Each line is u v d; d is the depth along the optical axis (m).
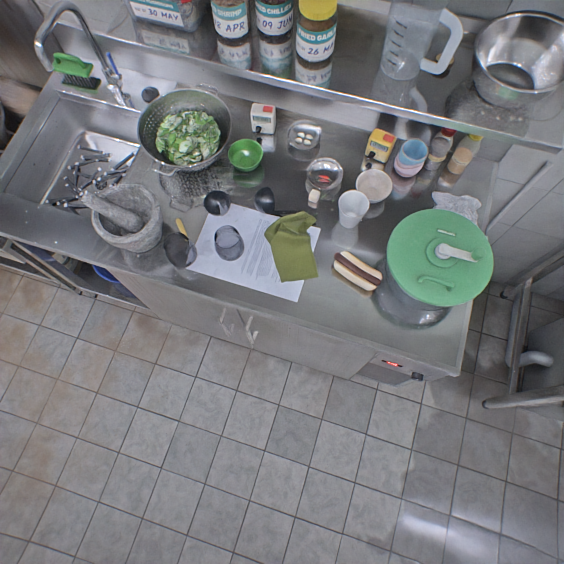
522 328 1.804
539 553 1.747
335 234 1.271
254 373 1.981
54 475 1.849
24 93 1.740
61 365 2.001
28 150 1.419
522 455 1.859
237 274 1.232
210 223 1.286
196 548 1.755
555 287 1.983
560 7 0.931
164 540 1.766
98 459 1.868
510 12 0.901
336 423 1.908
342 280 1.223
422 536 1.763
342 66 0.977
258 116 1.313
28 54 1.588
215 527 1.780
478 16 0.983
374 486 1.824
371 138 1.276
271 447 1.878
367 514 1.790
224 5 0.925
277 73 0.973
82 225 1.288
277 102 1.405
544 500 1.803
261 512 1.797
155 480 1.839
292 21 0.992
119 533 1.775
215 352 2.015
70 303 2.100
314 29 0.928
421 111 0.935
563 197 1.429
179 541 1.764
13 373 1.993
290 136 1.368
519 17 0.907
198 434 1.897
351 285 1.218
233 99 1.435
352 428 1.901
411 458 1.859
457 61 0.979
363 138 1.379
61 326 2.064
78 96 1.449
